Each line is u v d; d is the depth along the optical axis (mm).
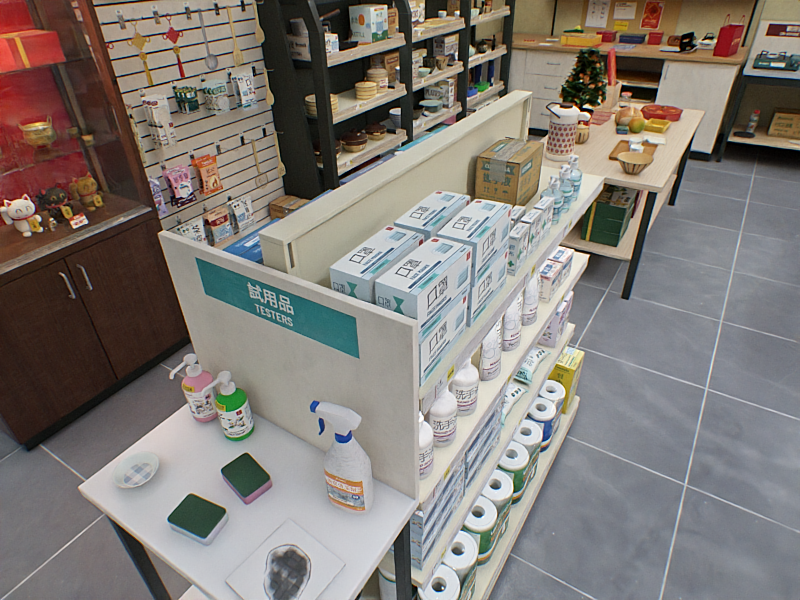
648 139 3219
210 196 3165
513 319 1426
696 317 2934
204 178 2932
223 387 1127
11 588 1777
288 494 1067
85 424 2383
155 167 2807
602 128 3490
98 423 2386
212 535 981
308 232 991
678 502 1985
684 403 2401
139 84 2607
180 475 1112
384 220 1210
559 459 2161
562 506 1982
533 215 1281
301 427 1156
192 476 1109
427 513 1191
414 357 841
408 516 1038
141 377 2635
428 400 946
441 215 1077
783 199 4190
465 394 1239
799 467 2101
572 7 5450
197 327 1193
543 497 2016
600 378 2549
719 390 2464
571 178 1549
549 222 1388
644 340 2780
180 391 2545
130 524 1020
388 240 992
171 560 958
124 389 2566
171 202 2859
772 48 4732
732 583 1733
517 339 1474
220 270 1021
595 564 1797
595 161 2985
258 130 3335
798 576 1747
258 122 3317
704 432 2259
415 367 856
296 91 3195
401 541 1111
